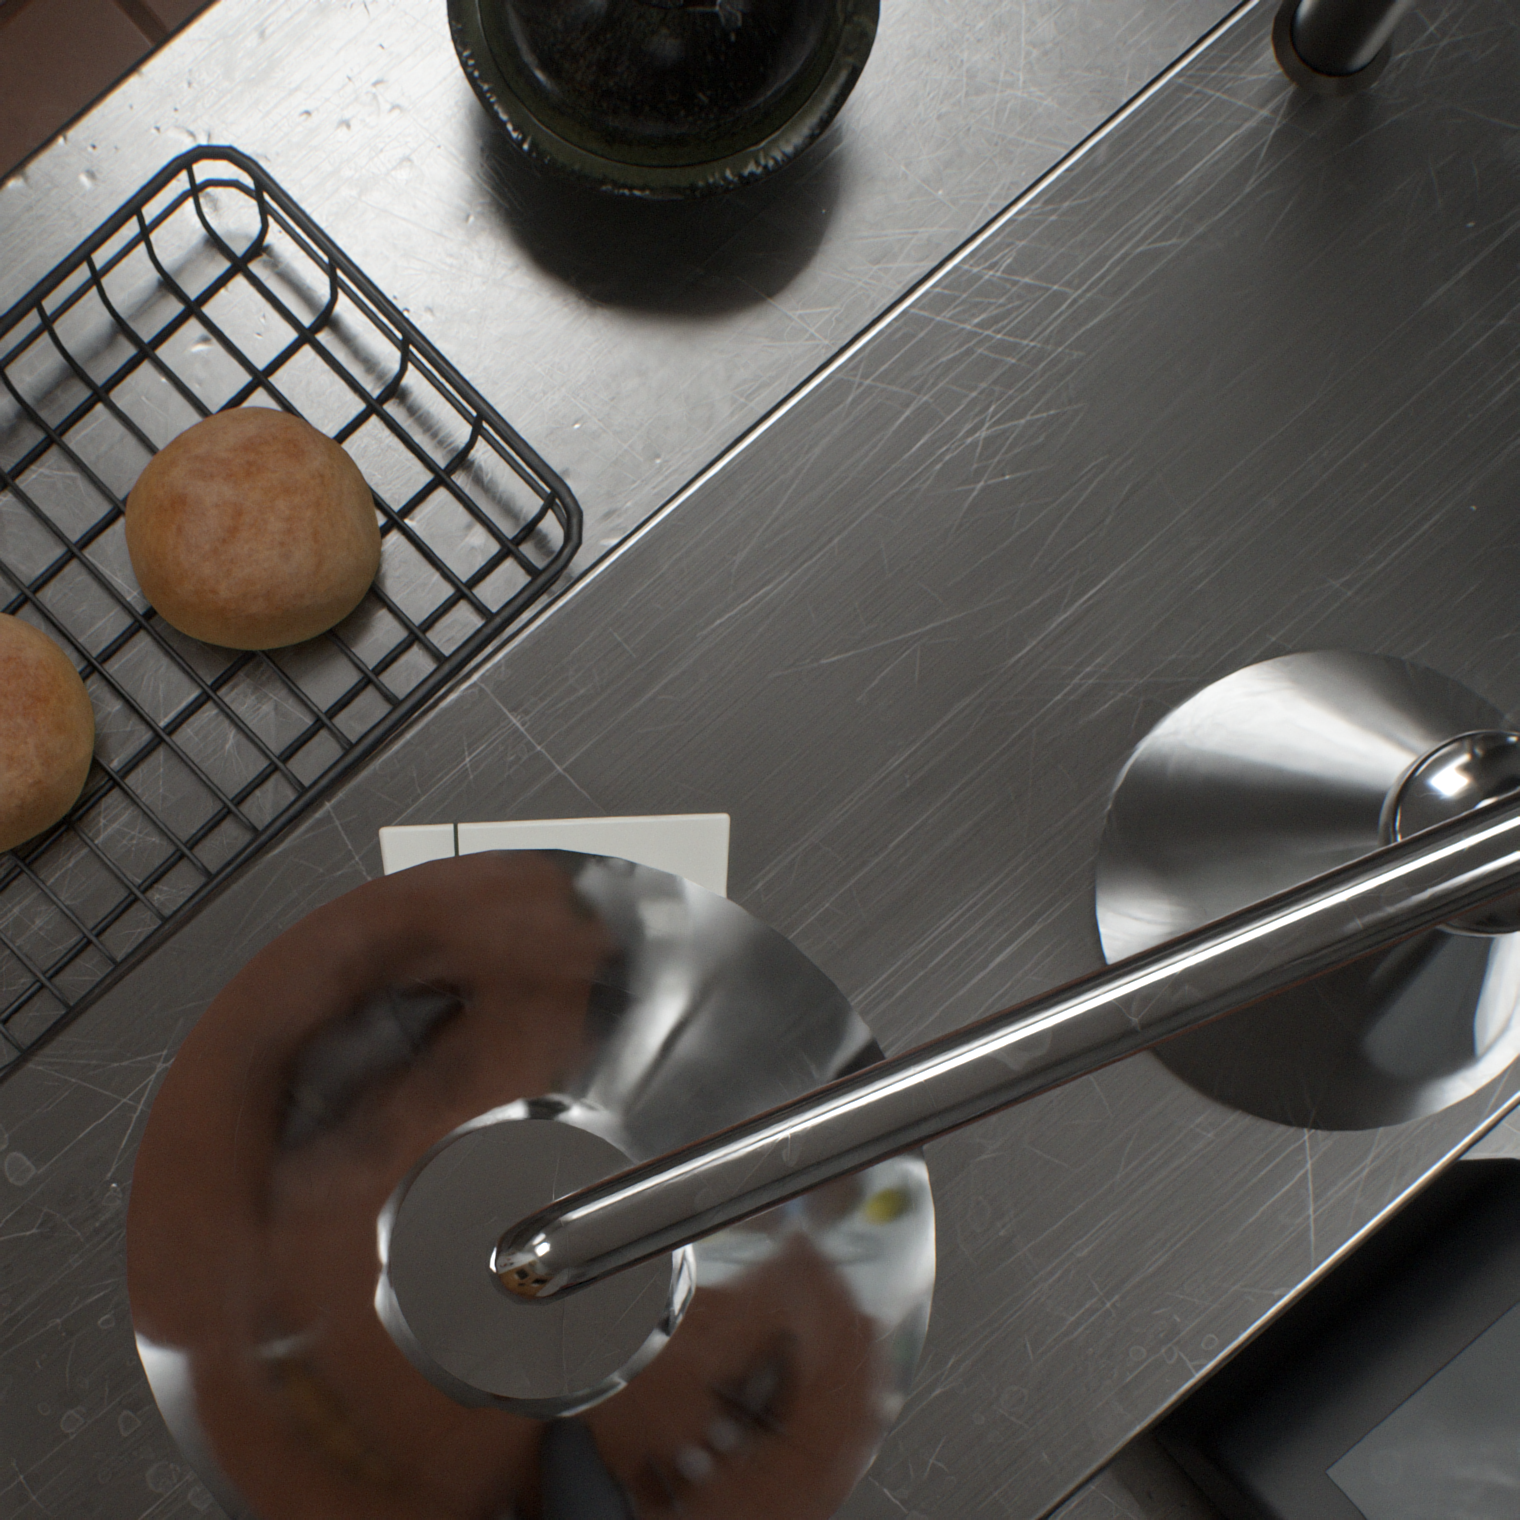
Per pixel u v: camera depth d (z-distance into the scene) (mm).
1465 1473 1114
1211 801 973
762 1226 686
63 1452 1029
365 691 1367
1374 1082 989
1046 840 1035
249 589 1312
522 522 1369
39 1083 1033
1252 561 1037
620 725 1036
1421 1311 1120
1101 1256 1031
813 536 1037
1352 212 1040
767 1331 690
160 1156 762
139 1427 1030
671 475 1370
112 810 1366
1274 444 1038
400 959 728
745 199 1373
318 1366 687
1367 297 1039
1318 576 1037
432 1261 636
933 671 1036
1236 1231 1031
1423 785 861
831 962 1034
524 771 1035
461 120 1374
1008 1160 1032
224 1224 718
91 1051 1033
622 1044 686
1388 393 1039
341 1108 689
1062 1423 1030
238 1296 711
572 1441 672
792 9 1248
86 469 1363
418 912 750
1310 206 1040
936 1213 1032
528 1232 613
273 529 1308
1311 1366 1127
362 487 1337
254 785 1363
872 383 1039
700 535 1037
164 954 1034
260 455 1312
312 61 1374
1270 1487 1115
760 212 1373
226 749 1366
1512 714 1036
